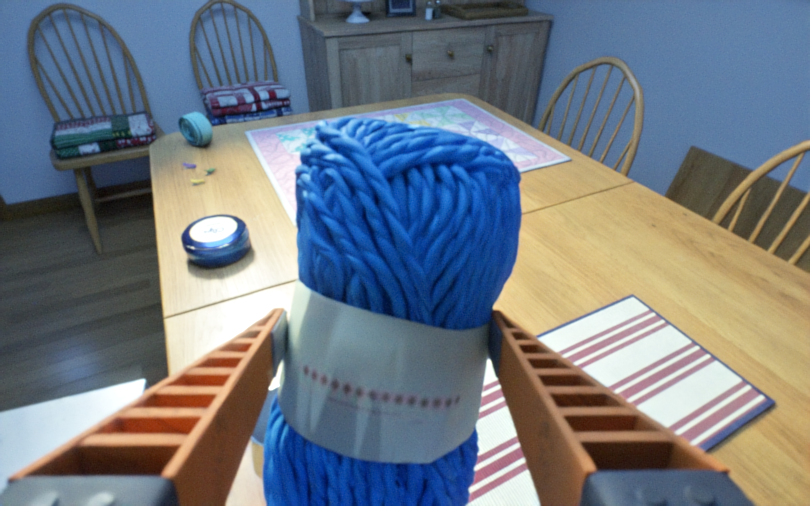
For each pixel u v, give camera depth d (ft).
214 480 0.321
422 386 0.457
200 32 6.993
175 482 0.262
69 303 5.664
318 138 0.484
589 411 0.339
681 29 6.351
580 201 3.150
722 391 1.864
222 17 7.021
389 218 0.408
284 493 0.503
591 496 0.267
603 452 0.309
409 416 0.458
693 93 6.433
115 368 4.874
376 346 0.446
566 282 2.430
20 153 6.759
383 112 4.470
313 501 0.492
